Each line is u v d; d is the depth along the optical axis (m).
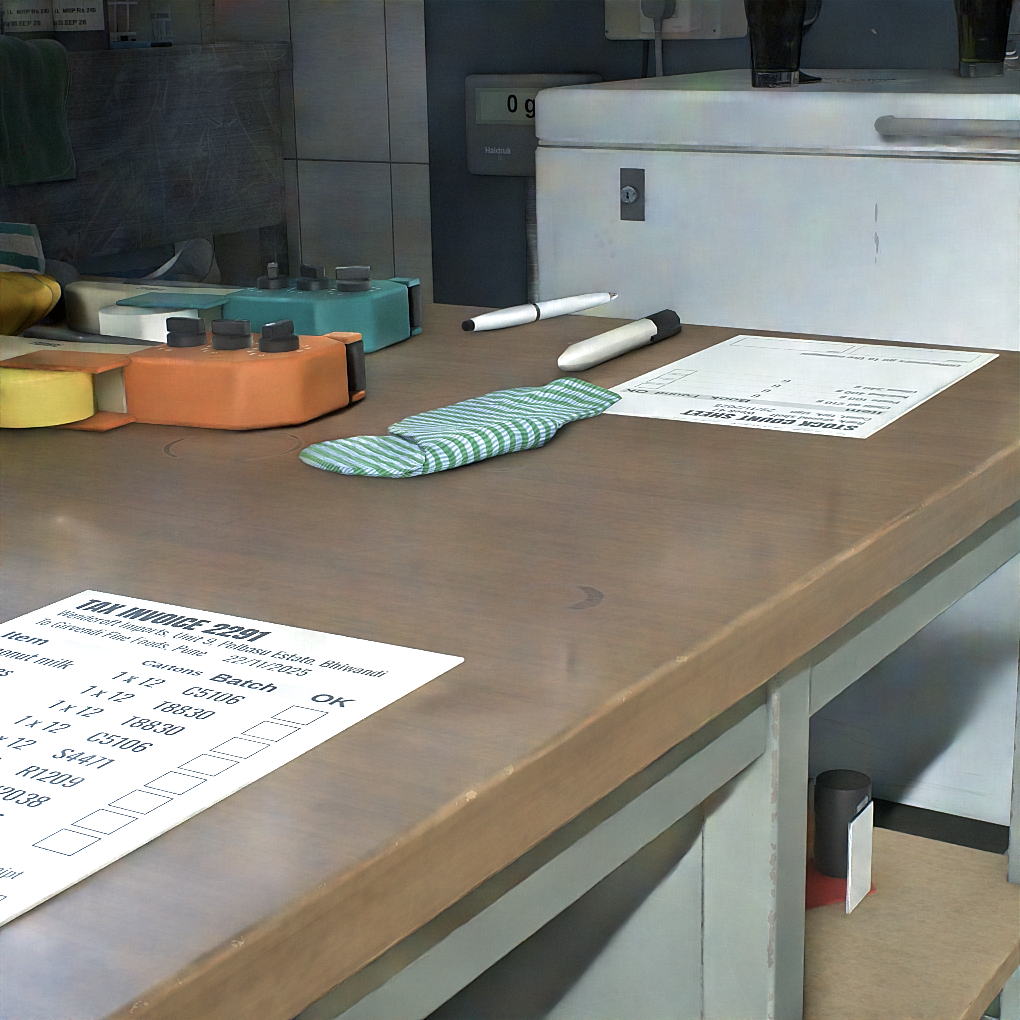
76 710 0.526
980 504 0.779
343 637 0.581
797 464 0.784
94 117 2.844
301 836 0.447
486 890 0.513
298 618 0.604
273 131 3.195
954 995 0.914
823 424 0.849
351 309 1.031
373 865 0.437
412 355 1.039
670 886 0.712
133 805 0.463
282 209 3.265
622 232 2.203
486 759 0.490
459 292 3.161
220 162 3.093
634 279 2.210
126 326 1.029
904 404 0.886
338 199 3.251
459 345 1.065
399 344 1.072
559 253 2.256
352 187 3.229
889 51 2.670
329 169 3.246
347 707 0.524
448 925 0.499
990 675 2.086
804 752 0.682
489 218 3.095
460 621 0.598
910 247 2.020
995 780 2.112
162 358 0.872
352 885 0.431
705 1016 0.704
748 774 0.669
